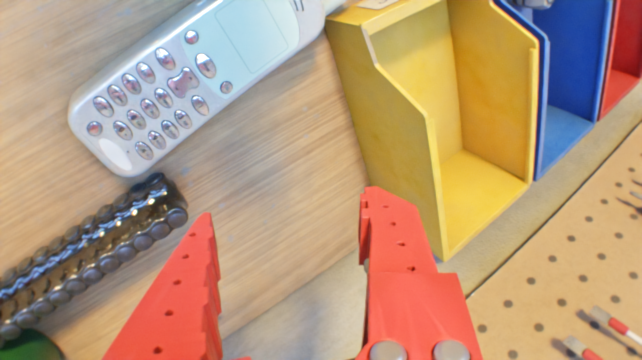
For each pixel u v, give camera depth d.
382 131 0.236
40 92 0.157
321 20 0.194
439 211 0.231
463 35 0.264
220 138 0.217
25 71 0.150
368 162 0.280
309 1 0.186
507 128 0.278
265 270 0.279
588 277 0.235
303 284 0.308
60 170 0.176
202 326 0.074
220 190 0.231
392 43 0.248
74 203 0.186
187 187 0.219
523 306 0.235
